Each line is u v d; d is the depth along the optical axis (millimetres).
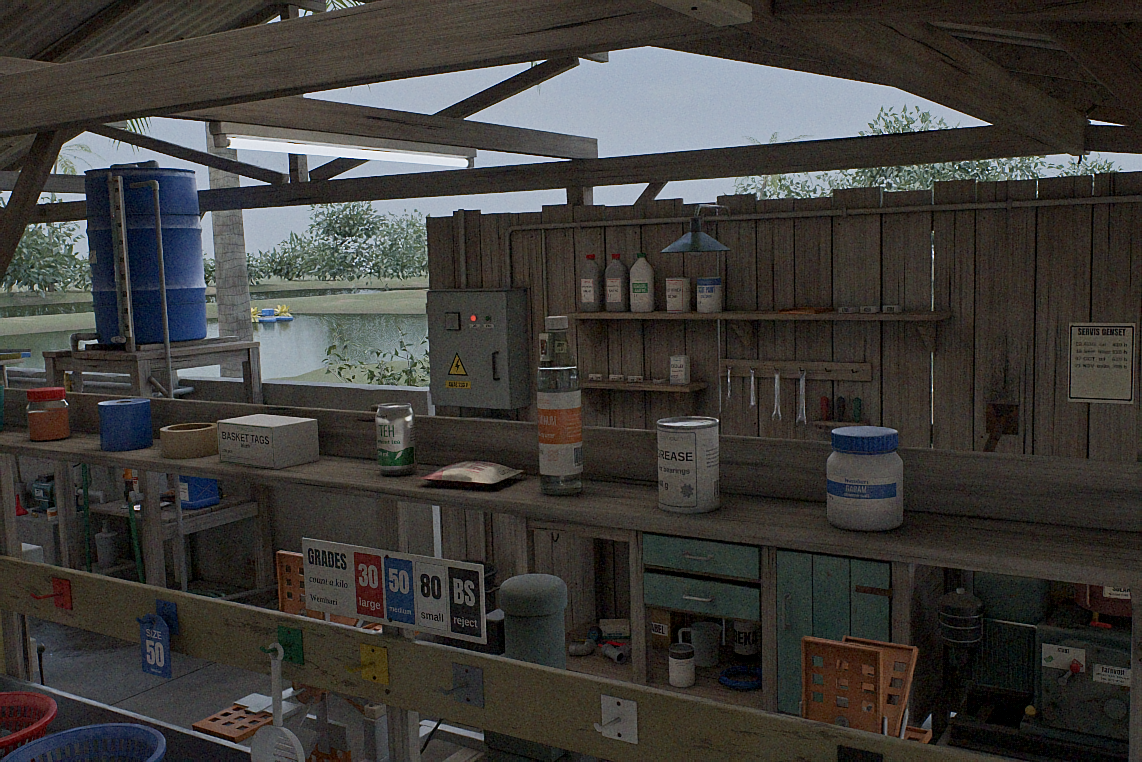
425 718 4484
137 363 5395
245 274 10553
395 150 3900
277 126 3412
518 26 1671
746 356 4548
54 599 2355
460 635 1792
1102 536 1231
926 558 1209
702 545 4063
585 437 1611
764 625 3975
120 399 2077
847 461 1281
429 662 1812
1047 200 3858
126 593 2224
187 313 5762
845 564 3780
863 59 1805
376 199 5572
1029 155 3940
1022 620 3556
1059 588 4002
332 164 5691
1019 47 2722
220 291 10461
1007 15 1318
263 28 1953
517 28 1672
